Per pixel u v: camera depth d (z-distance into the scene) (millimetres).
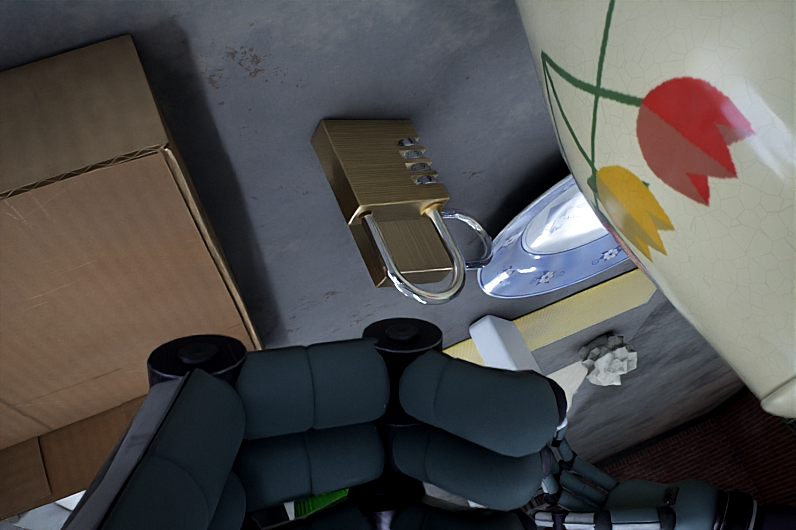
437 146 410
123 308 416
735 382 10514
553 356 973
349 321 580
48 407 486
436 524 134
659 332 5185
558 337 880
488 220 522
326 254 467
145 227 359
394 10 306
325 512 139
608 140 239
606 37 230
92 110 246
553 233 576
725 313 229
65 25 250
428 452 132
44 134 242
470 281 612
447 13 321
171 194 345
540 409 115
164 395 111
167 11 262
